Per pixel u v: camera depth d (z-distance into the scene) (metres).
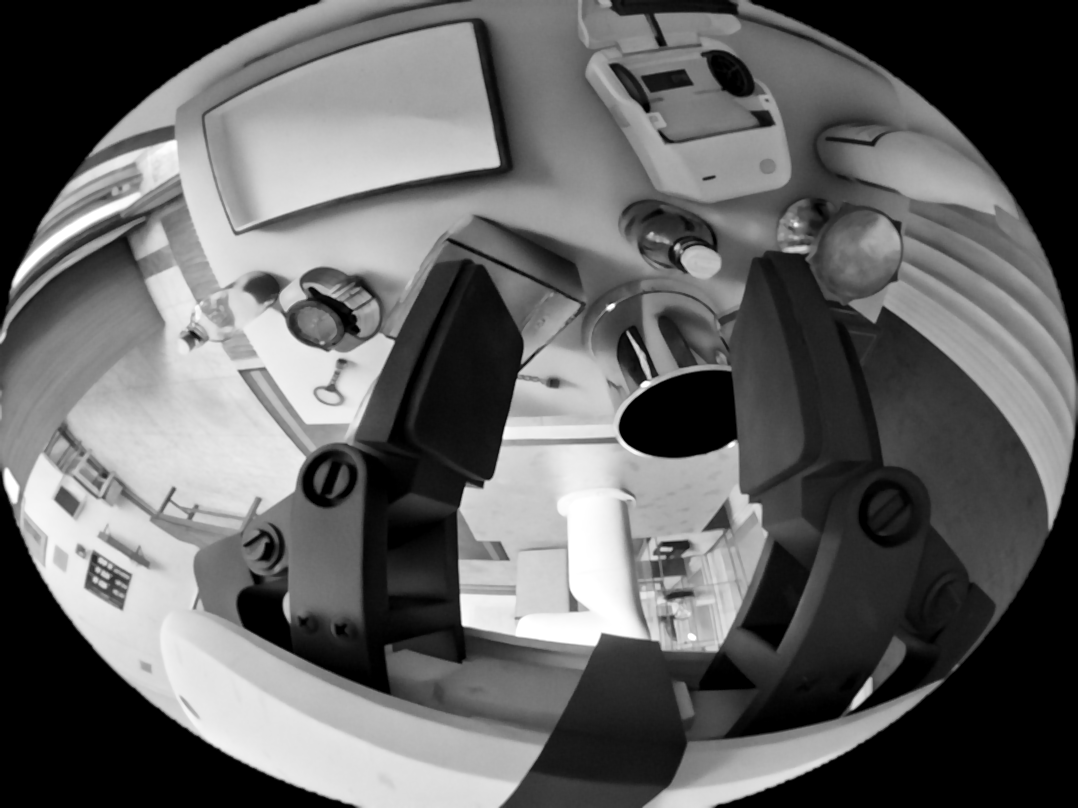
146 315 0.998
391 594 0.055
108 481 2.193
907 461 0.717
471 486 0.069
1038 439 0.219
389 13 0.096
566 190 0.203
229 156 0.157
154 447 1.846
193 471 2.030
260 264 0.234
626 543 0.521
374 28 0.098
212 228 0.204
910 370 0.707
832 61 0.083
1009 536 0.284
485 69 0.126
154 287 0.980
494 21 0.105
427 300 0.055
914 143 0.077
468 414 0.059
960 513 0.485
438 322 0.053
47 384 0.521
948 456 0.564
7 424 0.267
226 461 1.874
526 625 0.420
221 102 0.108
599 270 0.246
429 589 0.055
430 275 0.058
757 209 0.202
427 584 0.055
